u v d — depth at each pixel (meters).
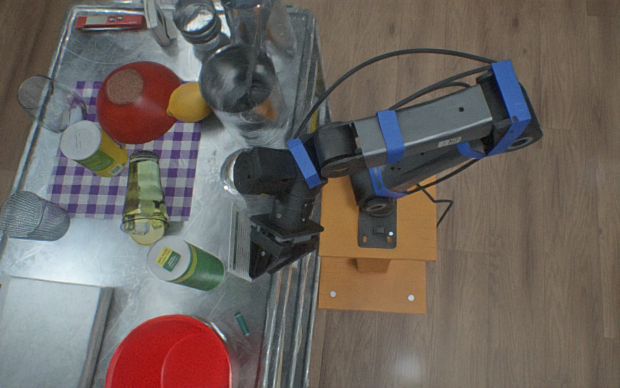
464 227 1.664
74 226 0.908
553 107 1.757
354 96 1.863
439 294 1.607
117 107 0.899
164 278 0.677
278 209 0.702
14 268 0.896
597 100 1.746
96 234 0.898
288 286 0.960
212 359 0.802
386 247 0.911
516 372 1.510
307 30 0.968
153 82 0.915
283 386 1.109
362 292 1.625
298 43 0.973
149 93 0.905
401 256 0.912
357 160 0.619
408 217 0.933
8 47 2.125
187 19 0.961
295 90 0.941
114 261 0.878
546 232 1.628
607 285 1.556
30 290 0.838
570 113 1.743
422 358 1.554
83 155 0.835
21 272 0.892
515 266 1.606
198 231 0.877
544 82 1.791
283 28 0.867
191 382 0.795
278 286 0.828
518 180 1.692
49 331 0.812
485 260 1.623
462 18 1.911
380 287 1.623
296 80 0.948
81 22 1.028
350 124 0.631
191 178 0.909
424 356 1.555
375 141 0.616
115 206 0.909
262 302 0.826
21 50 2.112
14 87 2.057
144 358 0.754
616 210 1.623
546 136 1.728
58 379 0.786
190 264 0.684
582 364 1.496
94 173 0.935
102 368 0.823
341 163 0.617
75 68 1.016
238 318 0.812
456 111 0.606
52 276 0.883
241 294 0.834
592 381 1.479
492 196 1.686
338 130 0.630
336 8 1.992
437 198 1.706
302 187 0.685
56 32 2.119
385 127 0.615
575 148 1.703
